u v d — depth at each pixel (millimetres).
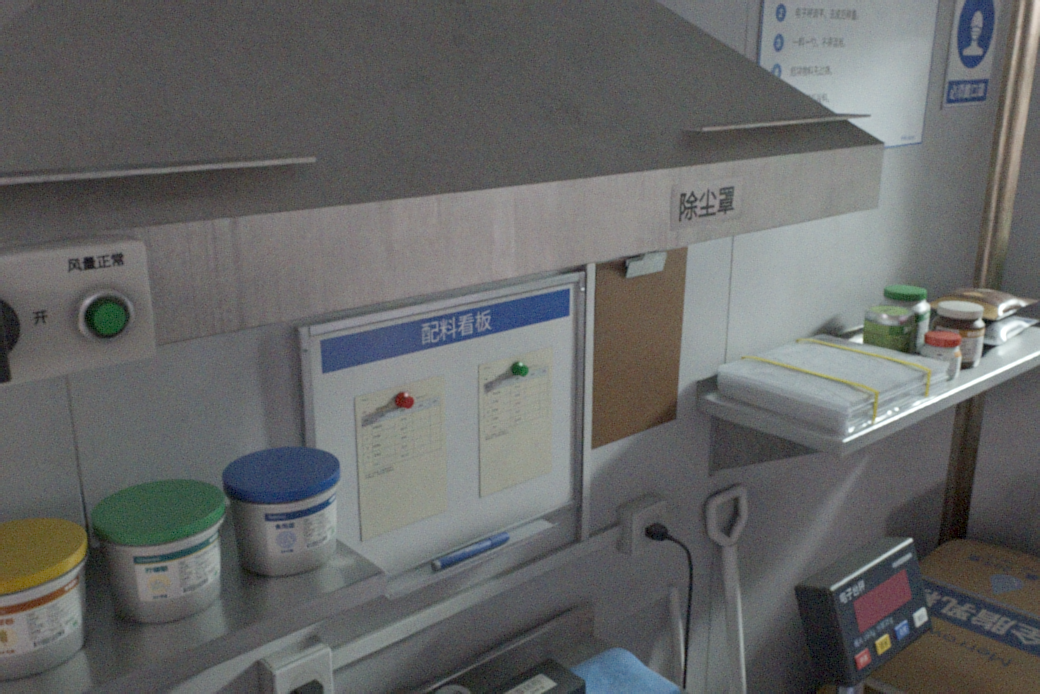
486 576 1549
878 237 2134
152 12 640
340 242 639
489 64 789
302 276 626
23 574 900
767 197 942
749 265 1840
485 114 754
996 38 2284
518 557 1589
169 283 569
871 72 1967
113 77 597
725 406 1770
